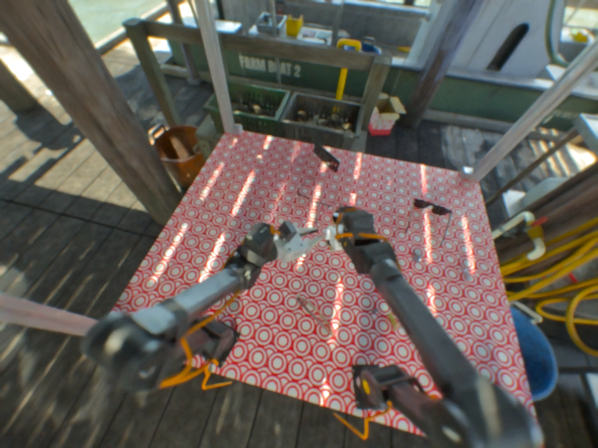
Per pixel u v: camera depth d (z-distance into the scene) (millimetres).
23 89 2516
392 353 676
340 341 688
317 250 842
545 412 1323
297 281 779
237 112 1364
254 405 1291
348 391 624
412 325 351
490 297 774
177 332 352
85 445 1182
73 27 881
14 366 1346
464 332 713
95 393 1294
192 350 448
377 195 990
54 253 1718
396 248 858
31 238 1775
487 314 744
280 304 737
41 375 1328
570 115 2569
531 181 2293
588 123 1238
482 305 759
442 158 2424
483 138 2636
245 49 1474
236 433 1227
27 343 1409
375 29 3748
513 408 264
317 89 3029
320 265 812
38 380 1315
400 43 3816
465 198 999
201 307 397
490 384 282
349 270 806
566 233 906
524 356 1256
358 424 1265
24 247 1734
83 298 1558
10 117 2519
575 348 1506
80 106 1048
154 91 1786
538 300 1297
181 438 1209
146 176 1437
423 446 1227
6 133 2383
